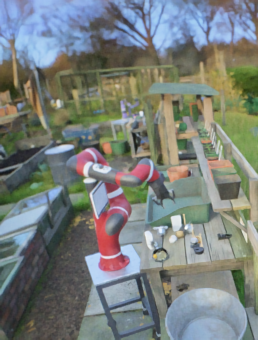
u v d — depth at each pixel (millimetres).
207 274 2809
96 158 1935
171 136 3295
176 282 2742
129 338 2597
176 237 2192
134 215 4499
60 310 2907
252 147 7258
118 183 1790
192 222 2310
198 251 1983
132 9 29472
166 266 1915
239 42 33031
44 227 3606
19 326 2736
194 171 3331
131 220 4372
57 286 3215
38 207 3893
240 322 1797
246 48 30960
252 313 2059
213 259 1953
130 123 6319
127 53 27487
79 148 7383
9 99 17220
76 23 25860
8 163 6691
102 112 12688
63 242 3976
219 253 2005
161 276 2078
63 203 4291
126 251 2352
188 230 2197
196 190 2737
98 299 3017
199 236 2123
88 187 1870
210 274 2798
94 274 2130
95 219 1998
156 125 6166
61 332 2669
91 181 1850
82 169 1806
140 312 2850
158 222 2255
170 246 2098
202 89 3266
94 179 1860
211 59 32671
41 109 7247
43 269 3462
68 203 4495
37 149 7533
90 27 26343
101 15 25011
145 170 1798
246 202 1801
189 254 2008
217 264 2092
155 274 1992
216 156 2370
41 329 2704
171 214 2234
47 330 2693
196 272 2102
